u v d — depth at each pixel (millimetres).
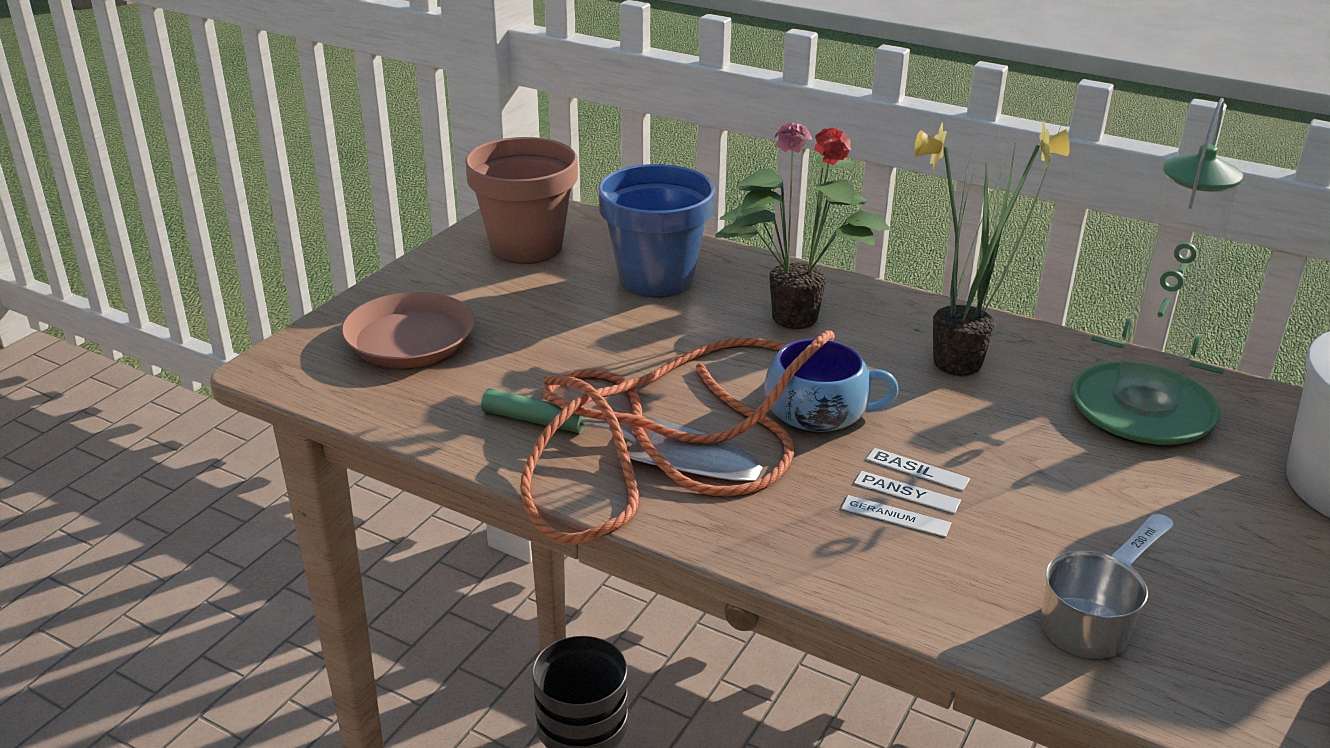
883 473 1240
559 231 1608
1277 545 1152
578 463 1251
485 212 1581
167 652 2182
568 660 1932
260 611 2269
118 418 2780
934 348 1397
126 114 2423
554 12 1816
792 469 1245
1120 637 1018
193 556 2394
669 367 1389
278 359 1411
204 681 2126
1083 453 1271
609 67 1802
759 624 1202
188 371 2717
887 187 1678
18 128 2640
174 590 2314
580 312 1505
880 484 1222
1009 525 1174
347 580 1552
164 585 2325
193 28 2215
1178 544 1153
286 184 2301
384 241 2224
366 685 1657
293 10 2062
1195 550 1146
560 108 1891
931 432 1300
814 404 1263
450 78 1922
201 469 2625
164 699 2092
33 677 2131
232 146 2331
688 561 1128
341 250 2293
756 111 1715
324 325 1475
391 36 1982
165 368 2757
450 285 1560
